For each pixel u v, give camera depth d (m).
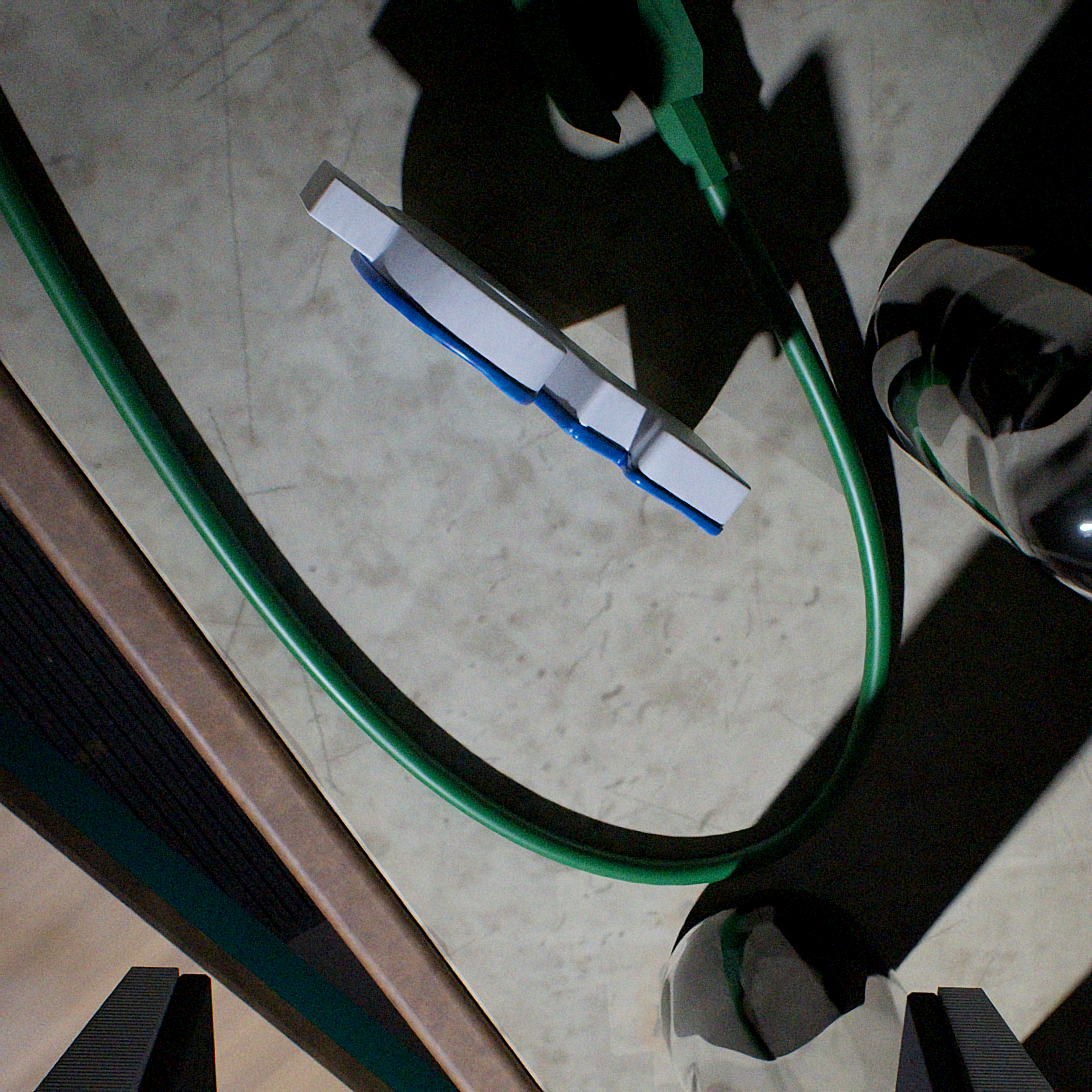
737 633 0.313
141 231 0.267
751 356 0.294
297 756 0.305
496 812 0.312
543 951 0.329
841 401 0.300
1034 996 0.357
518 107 0.271
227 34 0.259
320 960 1.315
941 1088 0.116
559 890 0.325
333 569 0.293
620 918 0.330
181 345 0.275
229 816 1.251
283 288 0.274
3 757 0.475
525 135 0.273
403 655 0.301
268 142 0.266
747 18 0.273
